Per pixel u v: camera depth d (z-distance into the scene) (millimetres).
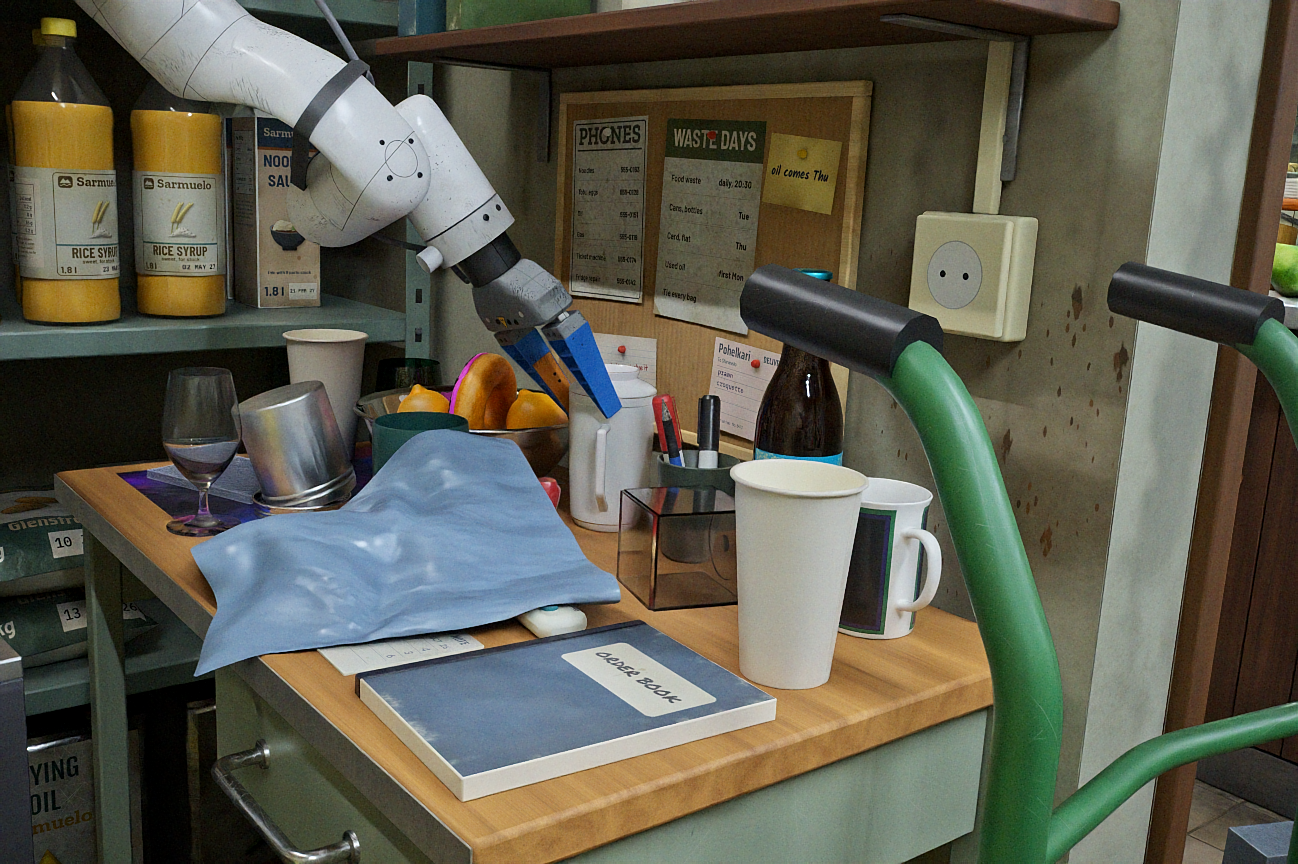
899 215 987
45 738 1406
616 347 1284
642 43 1050
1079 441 876
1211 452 921
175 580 944
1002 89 887
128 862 1320
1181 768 967
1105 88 836
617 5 1253
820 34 927
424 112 1001
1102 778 536
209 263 1438
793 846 775
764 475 830
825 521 760
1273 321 655
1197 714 966
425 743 665
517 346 1121
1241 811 2316
